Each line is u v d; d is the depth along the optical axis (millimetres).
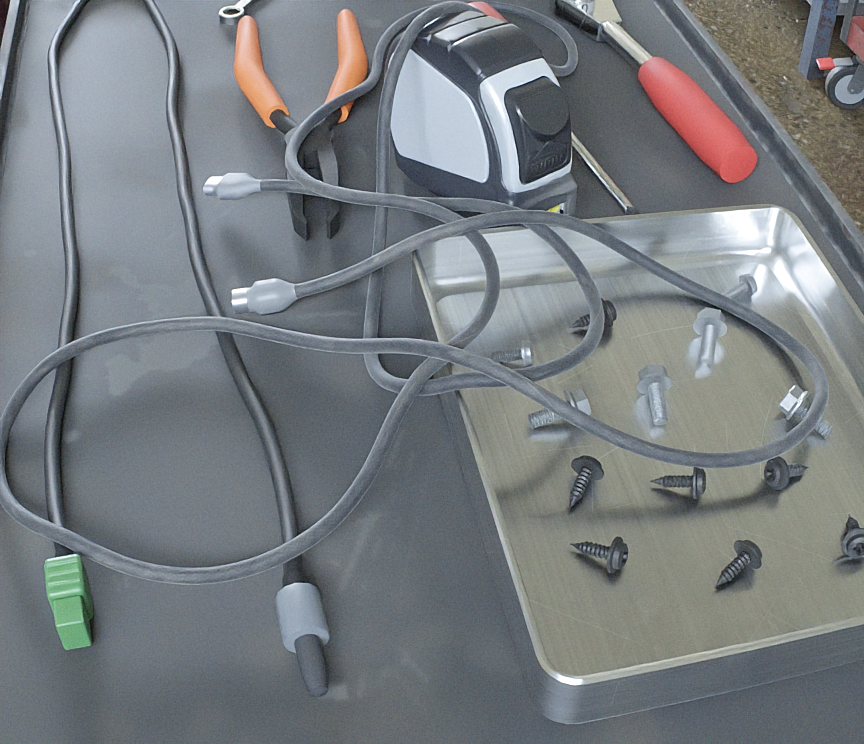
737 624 382
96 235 525
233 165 565
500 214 471
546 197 509
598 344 476
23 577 392
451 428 435
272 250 519
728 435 442
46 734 350
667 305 494
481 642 381
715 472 429
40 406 450
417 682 370
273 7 684
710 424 446
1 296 495
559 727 359
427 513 418
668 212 496
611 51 655
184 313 489
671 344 477
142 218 534
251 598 391
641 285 502
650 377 446
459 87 493
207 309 485
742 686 362
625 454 435
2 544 402
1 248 518
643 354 472
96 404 451
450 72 491
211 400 454
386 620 386
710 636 379
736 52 2384
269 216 536
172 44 640
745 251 517
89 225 531
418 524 415
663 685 349
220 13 667
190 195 540
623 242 493
